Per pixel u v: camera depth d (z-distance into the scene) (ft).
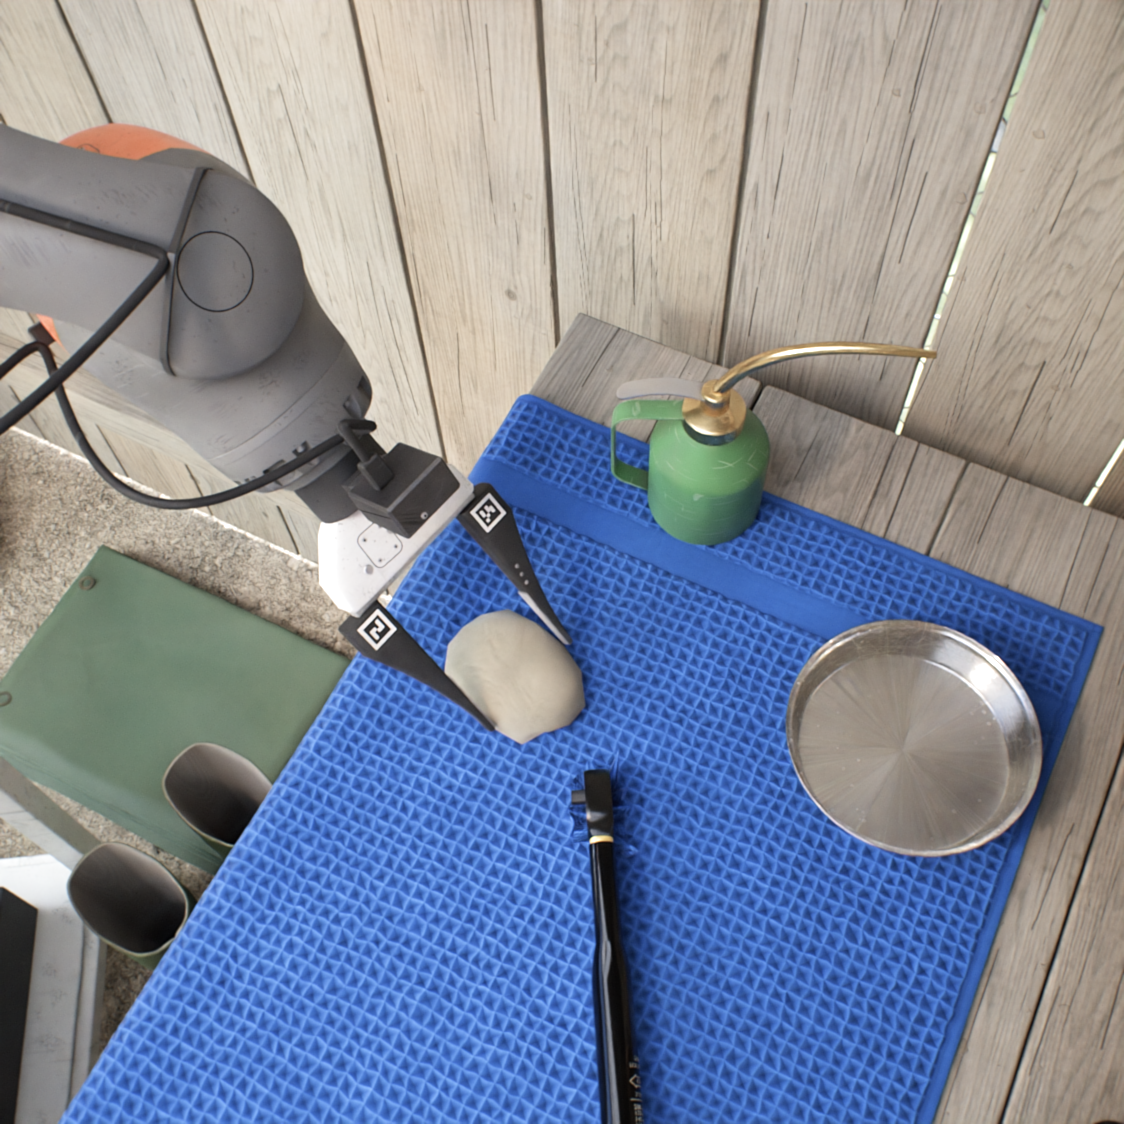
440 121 3.238
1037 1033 2.539
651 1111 2.482
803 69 2.609
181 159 2.225
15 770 4.454
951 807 2.692
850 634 2.775
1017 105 2.456
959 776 2.722
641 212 3.165
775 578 2.990
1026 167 2.557
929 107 2.546
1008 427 3.186
